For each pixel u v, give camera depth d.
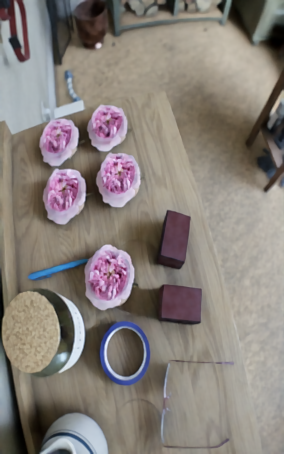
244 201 1.439
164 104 0.612
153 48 1.800
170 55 1.783
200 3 1.783
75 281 0.476
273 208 1.435
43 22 1.539
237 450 0.388
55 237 0.500
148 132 0.584
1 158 0.494
